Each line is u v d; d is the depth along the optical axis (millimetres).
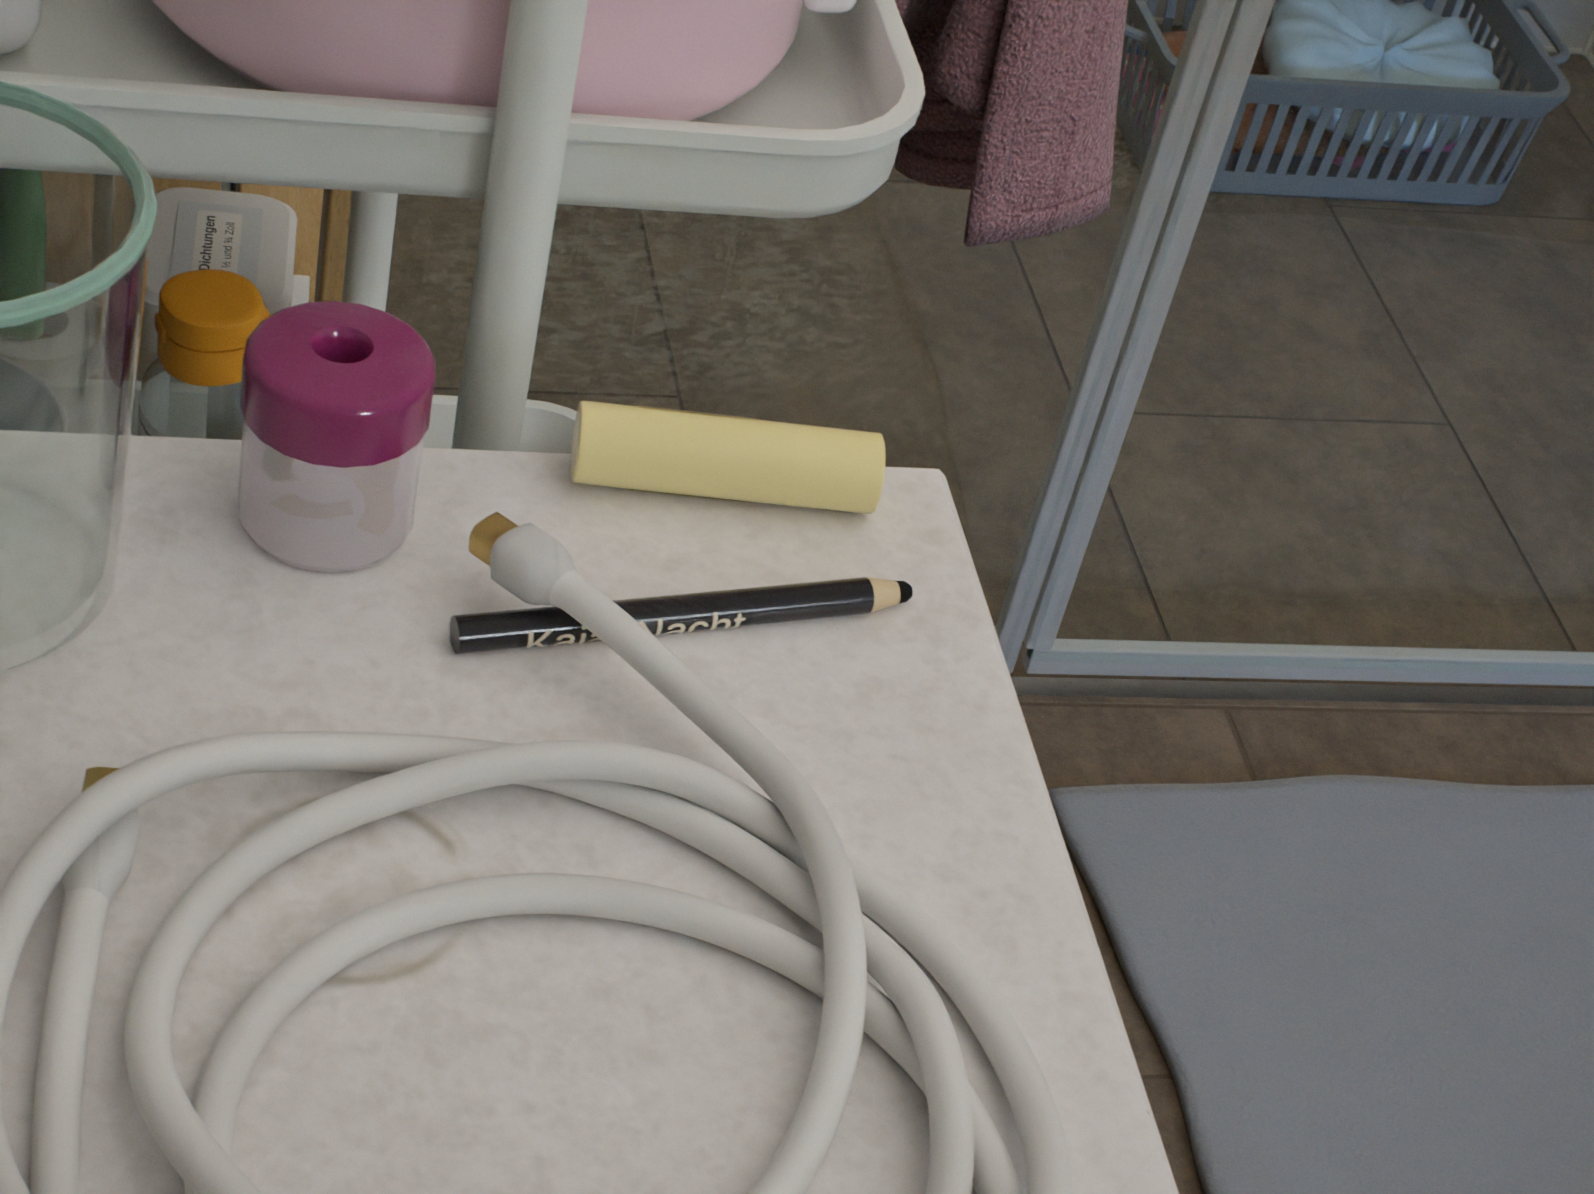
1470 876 1650
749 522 578
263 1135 436
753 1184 447
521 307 599
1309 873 1626
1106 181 1244
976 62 1170
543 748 494
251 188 1201
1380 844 1654
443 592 543
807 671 545
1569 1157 1494
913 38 1261
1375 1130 1482
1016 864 515
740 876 499
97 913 452
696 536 571
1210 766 1693
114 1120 433
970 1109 452
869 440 577
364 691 517
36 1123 422
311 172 582
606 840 499
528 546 528
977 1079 473
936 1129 448
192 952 455
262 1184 429
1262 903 1599
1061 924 505
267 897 474
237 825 485
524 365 612
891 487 596
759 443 570
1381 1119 1488
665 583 557
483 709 519
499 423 620
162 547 537
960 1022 482
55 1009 437
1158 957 1544
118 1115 433
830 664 548
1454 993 1573
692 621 543
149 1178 426
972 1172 445
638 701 529
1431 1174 1466
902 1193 451
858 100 653
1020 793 530
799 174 603
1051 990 492
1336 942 1587
